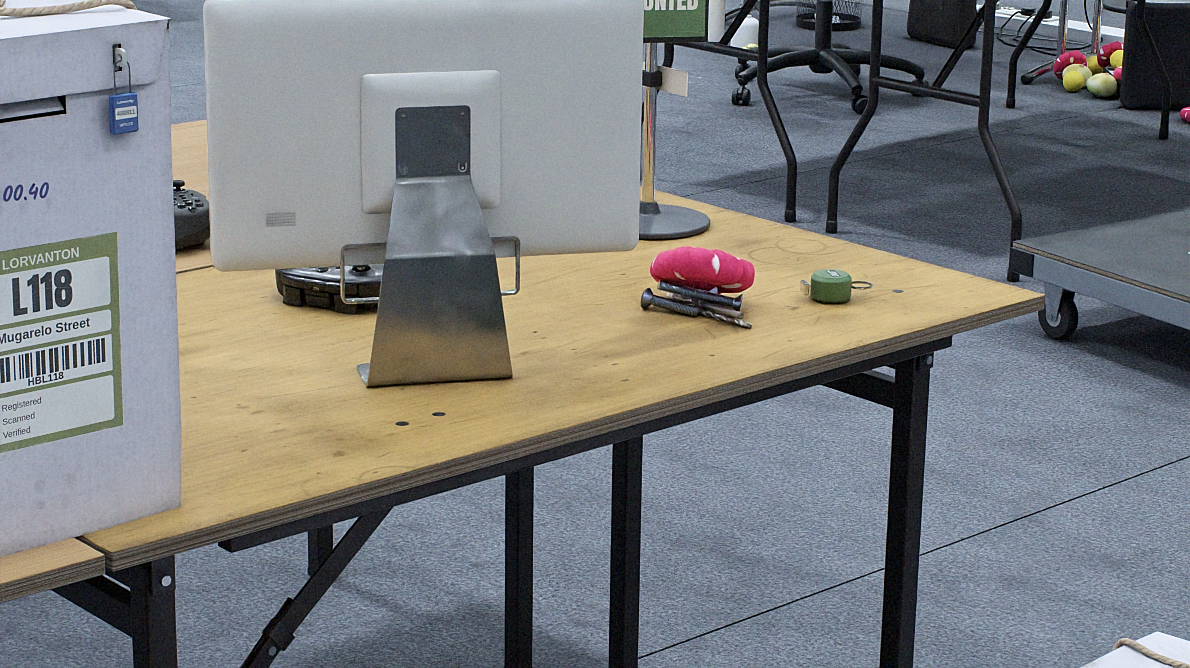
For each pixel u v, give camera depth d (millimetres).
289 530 2140
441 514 4074
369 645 3565
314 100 2356
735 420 4560
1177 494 4217
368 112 2365
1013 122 7190
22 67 1882
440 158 2393
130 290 2002
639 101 2443
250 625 3627
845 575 3846
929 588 3801
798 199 6233
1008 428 4539
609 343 2562
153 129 1982
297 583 3782
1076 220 6067
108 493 2032
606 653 3550
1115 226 5198
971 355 4973
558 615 3679
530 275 2812
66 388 1981
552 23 2392
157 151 1989
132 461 2042
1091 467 4342
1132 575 3863
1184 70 7349
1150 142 6954
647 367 2485
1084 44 8450
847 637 3617
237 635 3591
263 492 2126
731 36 6119
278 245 2389
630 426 2398
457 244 2389
